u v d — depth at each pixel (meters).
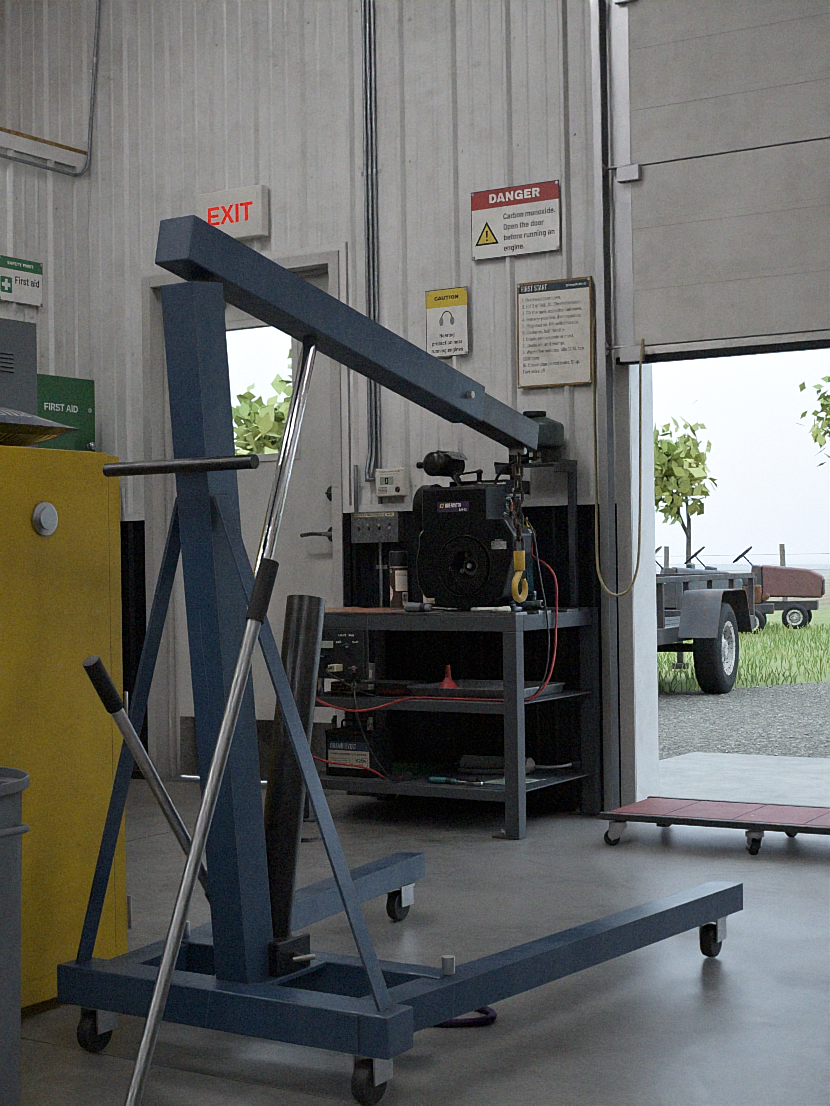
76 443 6.732
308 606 3.032
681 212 5.534
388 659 6.162
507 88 5.949
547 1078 2.805
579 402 5.820
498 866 4.783
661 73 5.569
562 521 5.857
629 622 5.690
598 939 3.214
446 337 6.082
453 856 4.958
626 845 5.099
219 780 2.431
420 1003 2.776
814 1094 2.692
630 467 5.687
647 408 5.811
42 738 3.246
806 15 5.299
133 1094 2.268
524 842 5.186
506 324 5.972
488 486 5.388
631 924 3.311
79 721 3.335
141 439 6.865
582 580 5.817
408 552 6.186
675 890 4.390
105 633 3.406
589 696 5.703
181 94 6.770
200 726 2.839
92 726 3.367
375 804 6.060
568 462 5.717
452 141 6.068
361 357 3.186
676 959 3.629
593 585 5.792
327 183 6.387
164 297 2.783
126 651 6.942
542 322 5.868
